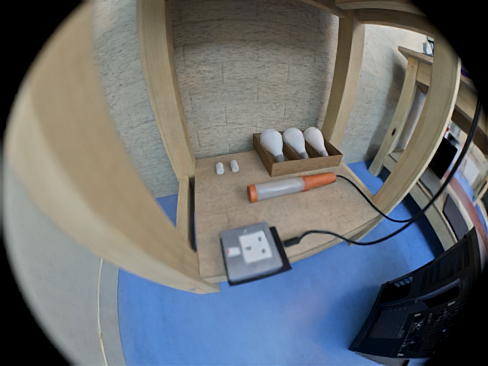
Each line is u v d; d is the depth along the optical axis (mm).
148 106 361
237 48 308
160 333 256
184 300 352
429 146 137
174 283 195
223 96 417
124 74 252
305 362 198
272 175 409
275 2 190
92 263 265
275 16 233
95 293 217
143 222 110
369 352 114
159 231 138
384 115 590
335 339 236
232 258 214
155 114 288
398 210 552
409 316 100
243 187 388
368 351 120
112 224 68
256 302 359
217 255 263
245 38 286
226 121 485
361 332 212
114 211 73
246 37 284
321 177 361
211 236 291
